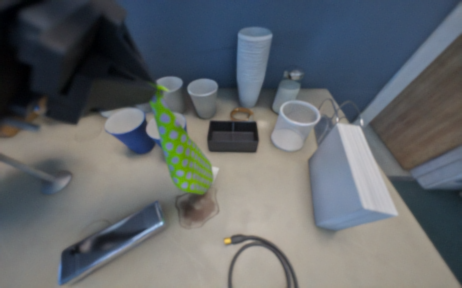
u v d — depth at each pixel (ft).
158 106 0.463
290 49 1.494
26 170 0.913
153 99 0.453
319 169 0.959
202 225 0.899
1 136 1.360
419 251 0.805
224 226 0.894
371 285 0.726
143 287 0.733
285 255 0.789
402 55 1.499
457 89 3.309
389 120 4.754
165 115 0.487
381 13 1.254
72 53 0.214
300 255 0.802
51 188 1.034
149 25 1.380
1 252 0.830
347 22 1.309
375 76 1.677
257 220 0.911
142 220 0.844
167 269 0.774
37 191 1.047
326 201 0.817
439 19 1.270
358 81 1.731
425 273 0.750
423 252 0.802
